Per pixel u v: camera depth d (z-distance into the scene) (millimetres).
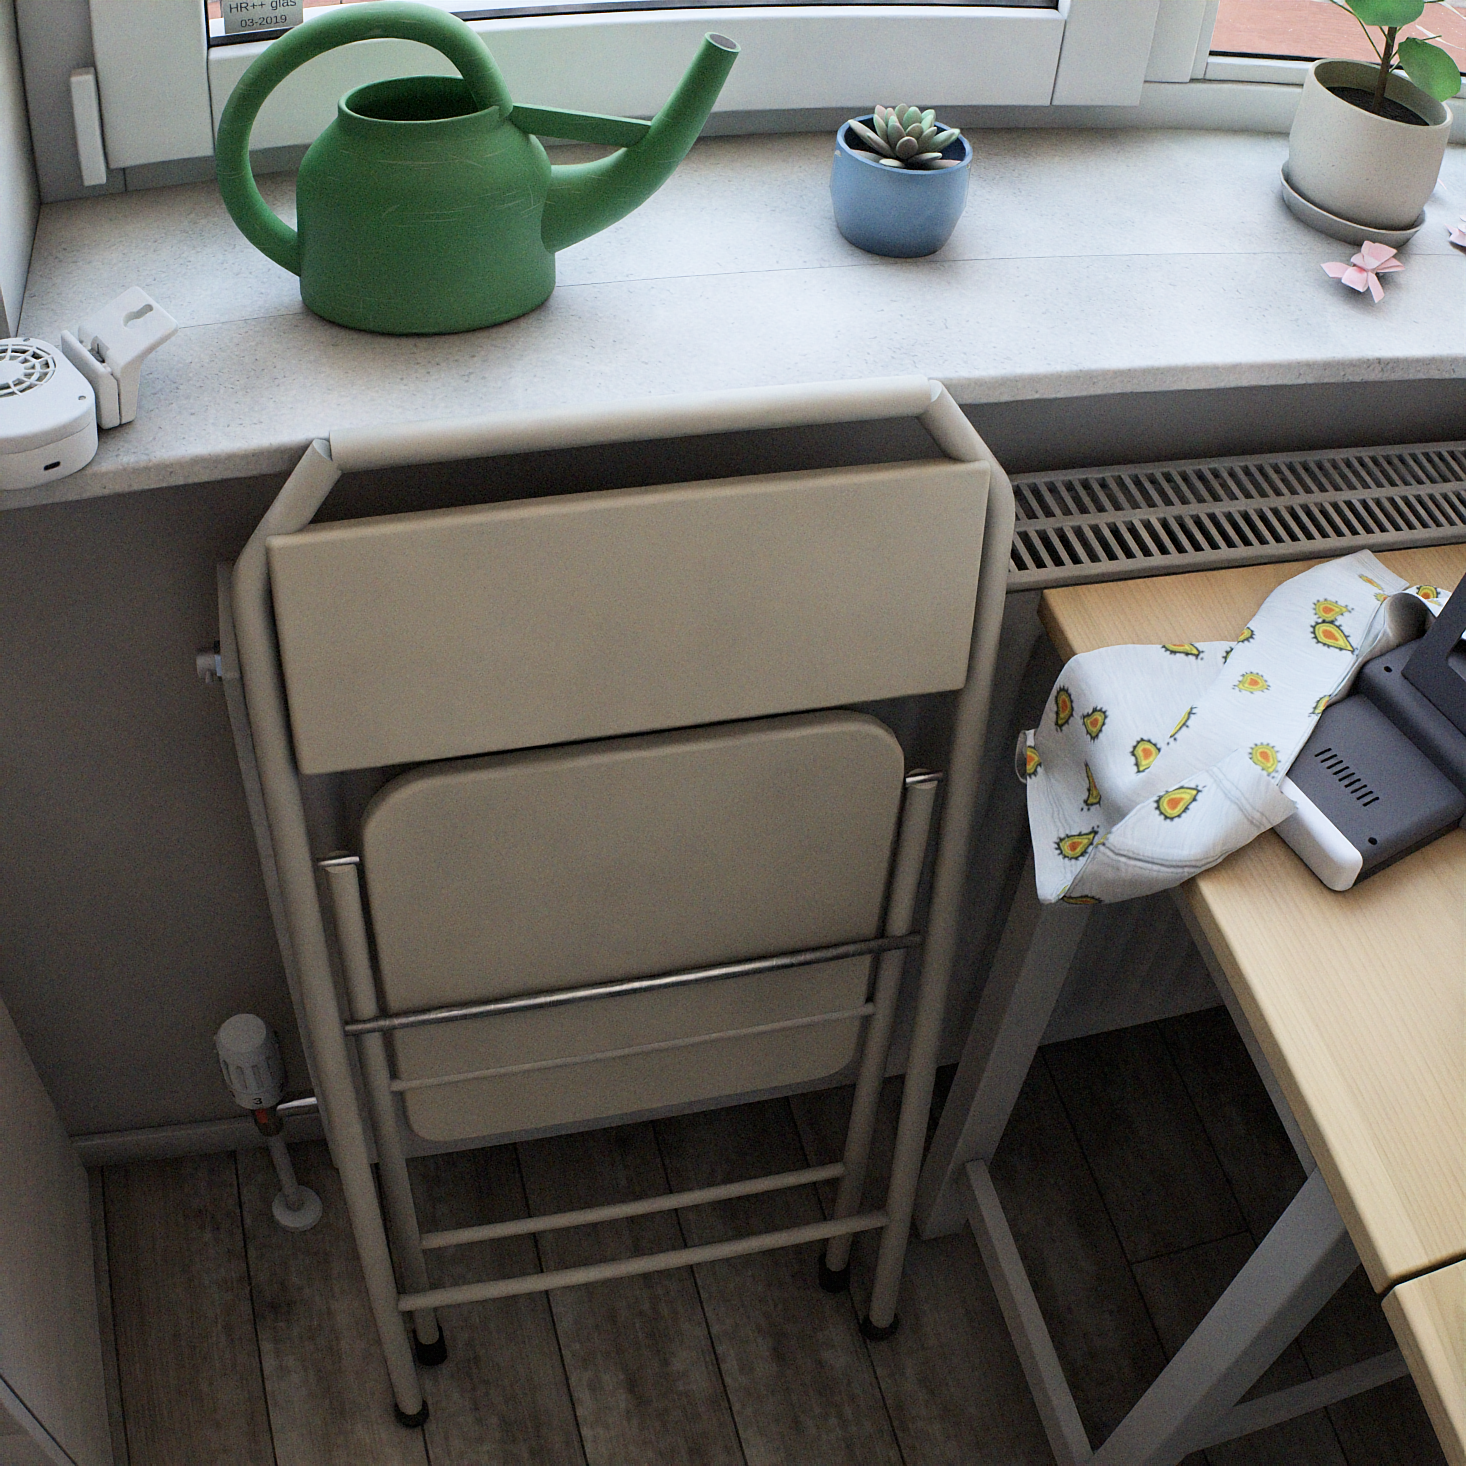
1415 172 1006
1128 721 896
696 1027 1141
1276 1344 887
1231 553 1046
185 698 1088
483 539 848
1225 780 842
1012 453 1113
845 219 974
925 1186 1441
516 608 876
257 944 1290
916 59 1048
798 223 1001
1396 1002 781
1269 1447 1331
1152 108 1138
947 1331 1410
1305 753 863
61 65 918
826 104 1059
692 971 1091
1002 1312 1309
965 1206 1374
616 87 1015
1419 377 975
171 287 915
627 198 875
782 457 1068
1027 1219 1494
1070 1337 1409
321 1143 1499
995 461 913
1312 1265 798
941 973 1130
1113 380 920
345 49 948
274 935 1287
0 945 1218
